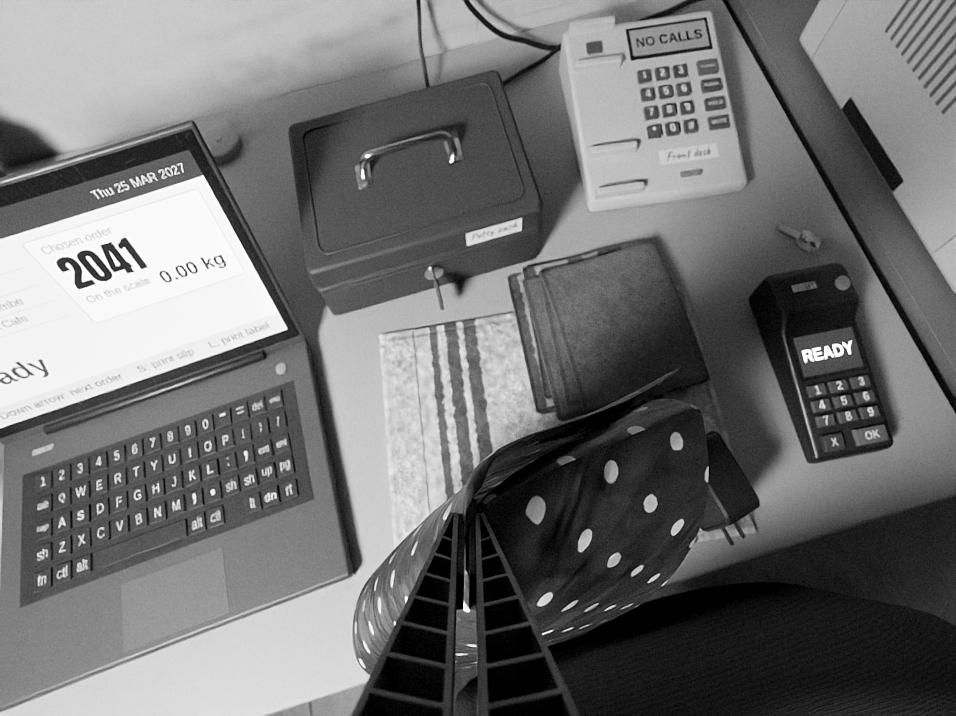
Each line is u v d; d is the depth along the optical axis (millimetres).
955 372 565
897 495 508
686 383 533
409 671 110
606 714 348
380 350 581
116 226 434
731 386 551
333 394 572
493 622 128
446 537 158
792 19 740
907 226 624
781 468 522
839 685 309
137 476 534
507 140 559
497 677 109
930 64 553
